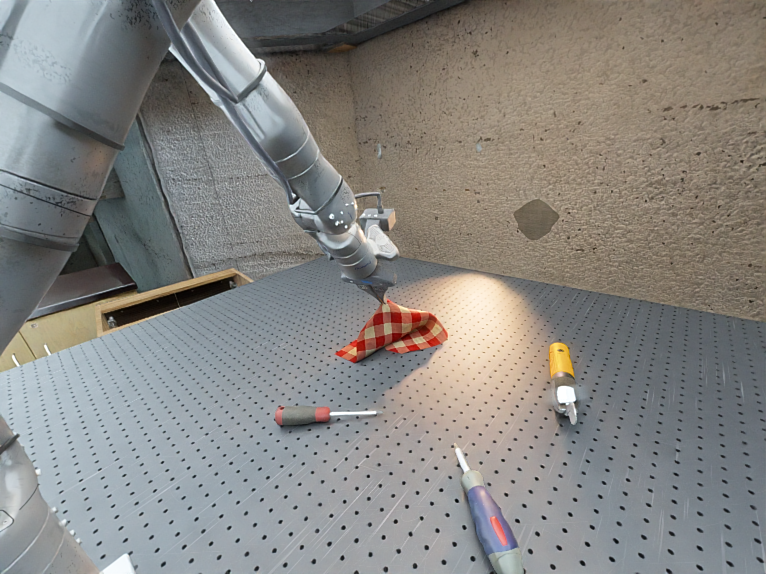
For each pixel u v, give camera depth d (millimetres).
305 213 450
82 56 190
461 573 380
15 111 180
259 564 405
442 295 1081
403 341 840
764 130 885
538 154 1284
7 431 282
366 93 1715
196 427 626
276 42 1513
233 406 671
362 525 437
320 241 537
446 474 495
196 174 1846
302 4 1443
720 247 1026
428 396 655
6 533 258
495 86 1292
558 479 473
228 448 574
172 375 789
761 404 565
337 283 1254
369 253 589
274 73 1706
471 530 421
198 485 512
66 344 1545
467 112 1401
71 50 186
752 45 853
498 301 1004
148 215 2217
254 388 719
